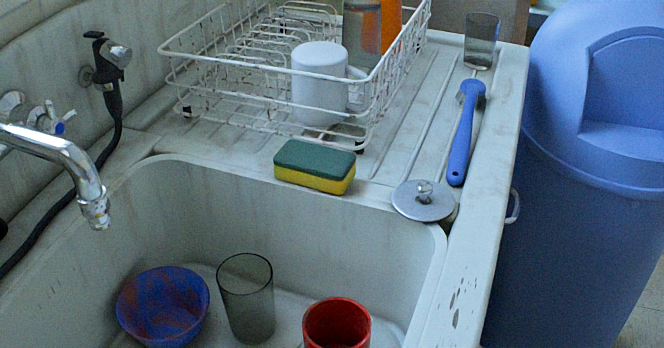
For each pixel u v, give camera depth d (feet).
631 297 3.815
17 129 1.359
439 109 2.793
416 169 2.381
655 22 2.848
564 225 3.501
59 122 1.835
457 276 1.818
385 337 2.361
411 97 2.870
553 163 3.355
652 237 3.370
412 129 2.638
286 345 2.324
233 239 2.504
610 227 3.320
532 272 3.893
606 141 3.095
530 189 3.659
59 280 1.919
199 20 2.697
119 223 2.240
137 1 2.539
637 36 2.898
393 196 2.121
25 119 1.814
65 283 1.954
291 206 2.263
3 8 1.842
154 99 2.786
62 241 1.931
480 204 2.118
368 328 2.026
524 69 3.087
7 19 1.883
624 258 3.457
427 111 2.775
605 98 3.181
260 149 2.500
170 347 2.163
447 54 3.335
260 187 2.269
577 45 3.065
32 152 1.339
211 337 2.347
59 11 2.171
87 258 2.068
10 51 1.851
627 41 2.928
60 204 2.054
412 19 2.684
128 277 2.347
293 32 3.402
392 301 2.346
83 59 2.279
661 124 3.196
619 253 3.430
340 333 2.269
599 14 3.026
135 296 2.346
